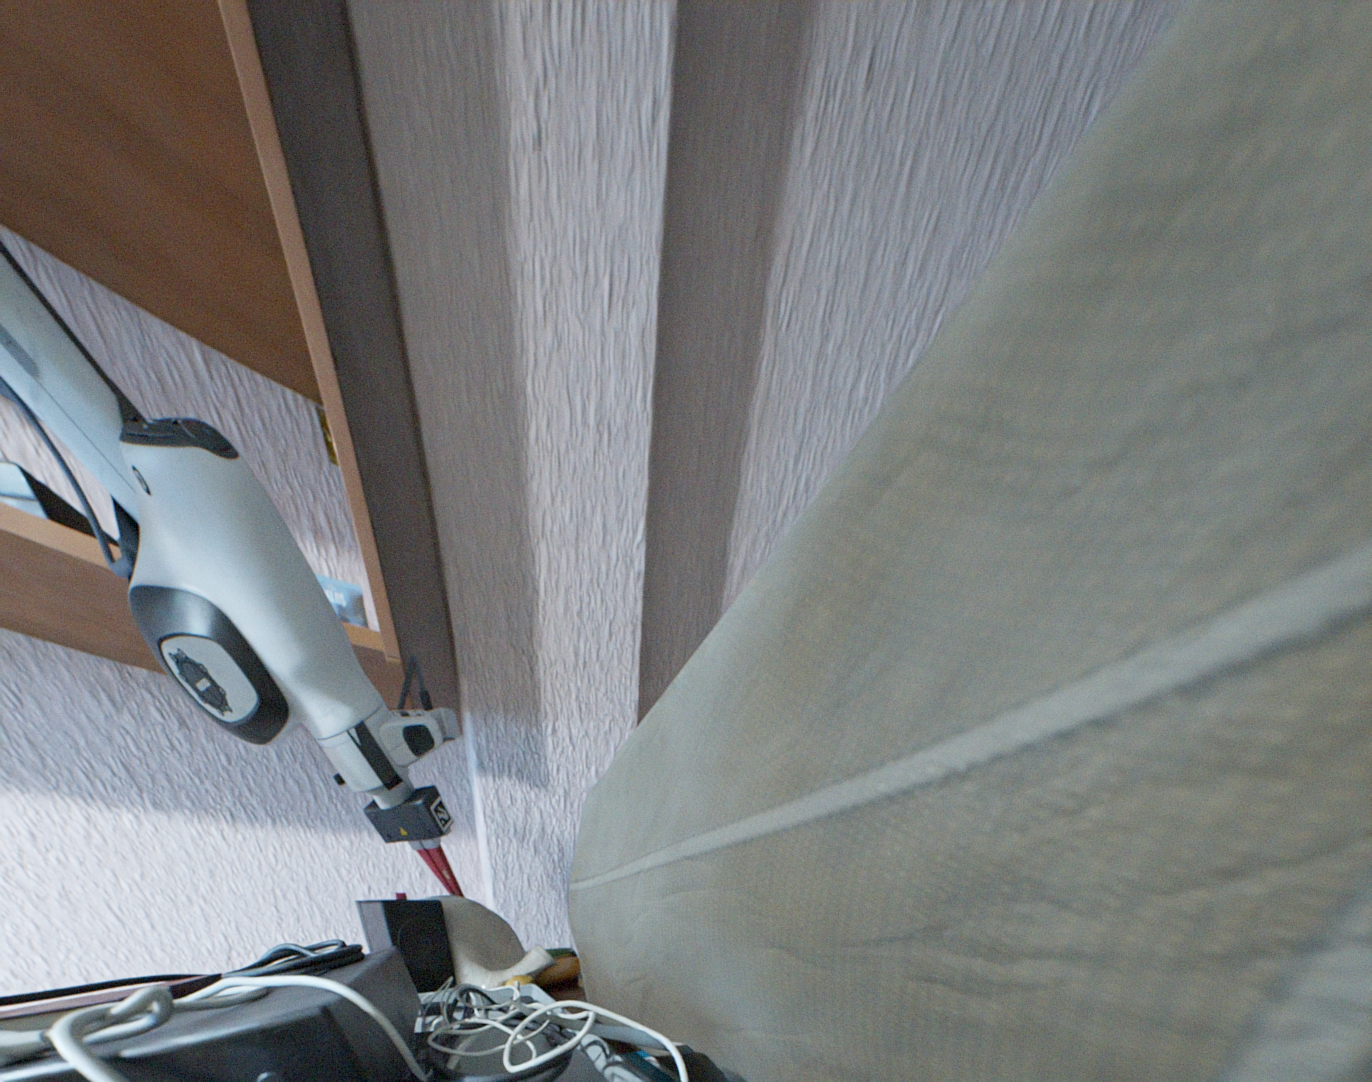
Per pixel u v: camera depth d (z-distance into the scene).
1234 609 0.080
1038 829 0.095
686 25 0.753
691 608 0.934
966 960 0.111
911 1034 0.130
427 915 0.559
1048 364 0.100
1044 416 0.099
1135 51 0.910
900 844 0.115
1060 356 0.098
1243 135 0.087
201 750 0.805
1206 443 0.085
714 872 0.179
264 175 0.536
